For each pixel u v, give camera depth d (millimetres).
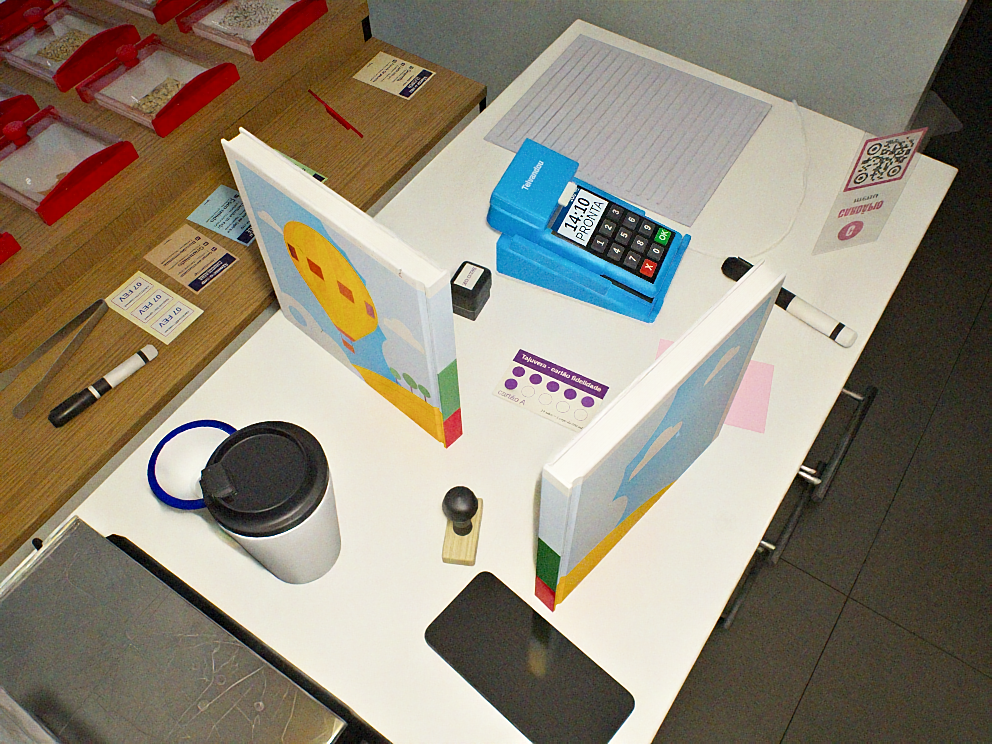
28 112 1198
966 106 2623
